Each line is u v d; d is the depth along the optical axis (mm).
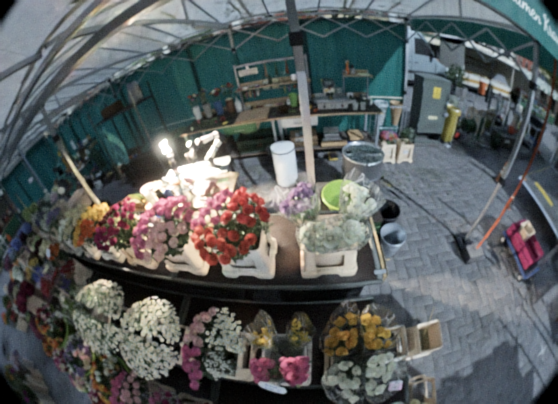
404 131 2717
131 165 3443
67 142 3936
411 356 1035
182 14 1733
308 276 1040
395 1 1586
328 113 2532
